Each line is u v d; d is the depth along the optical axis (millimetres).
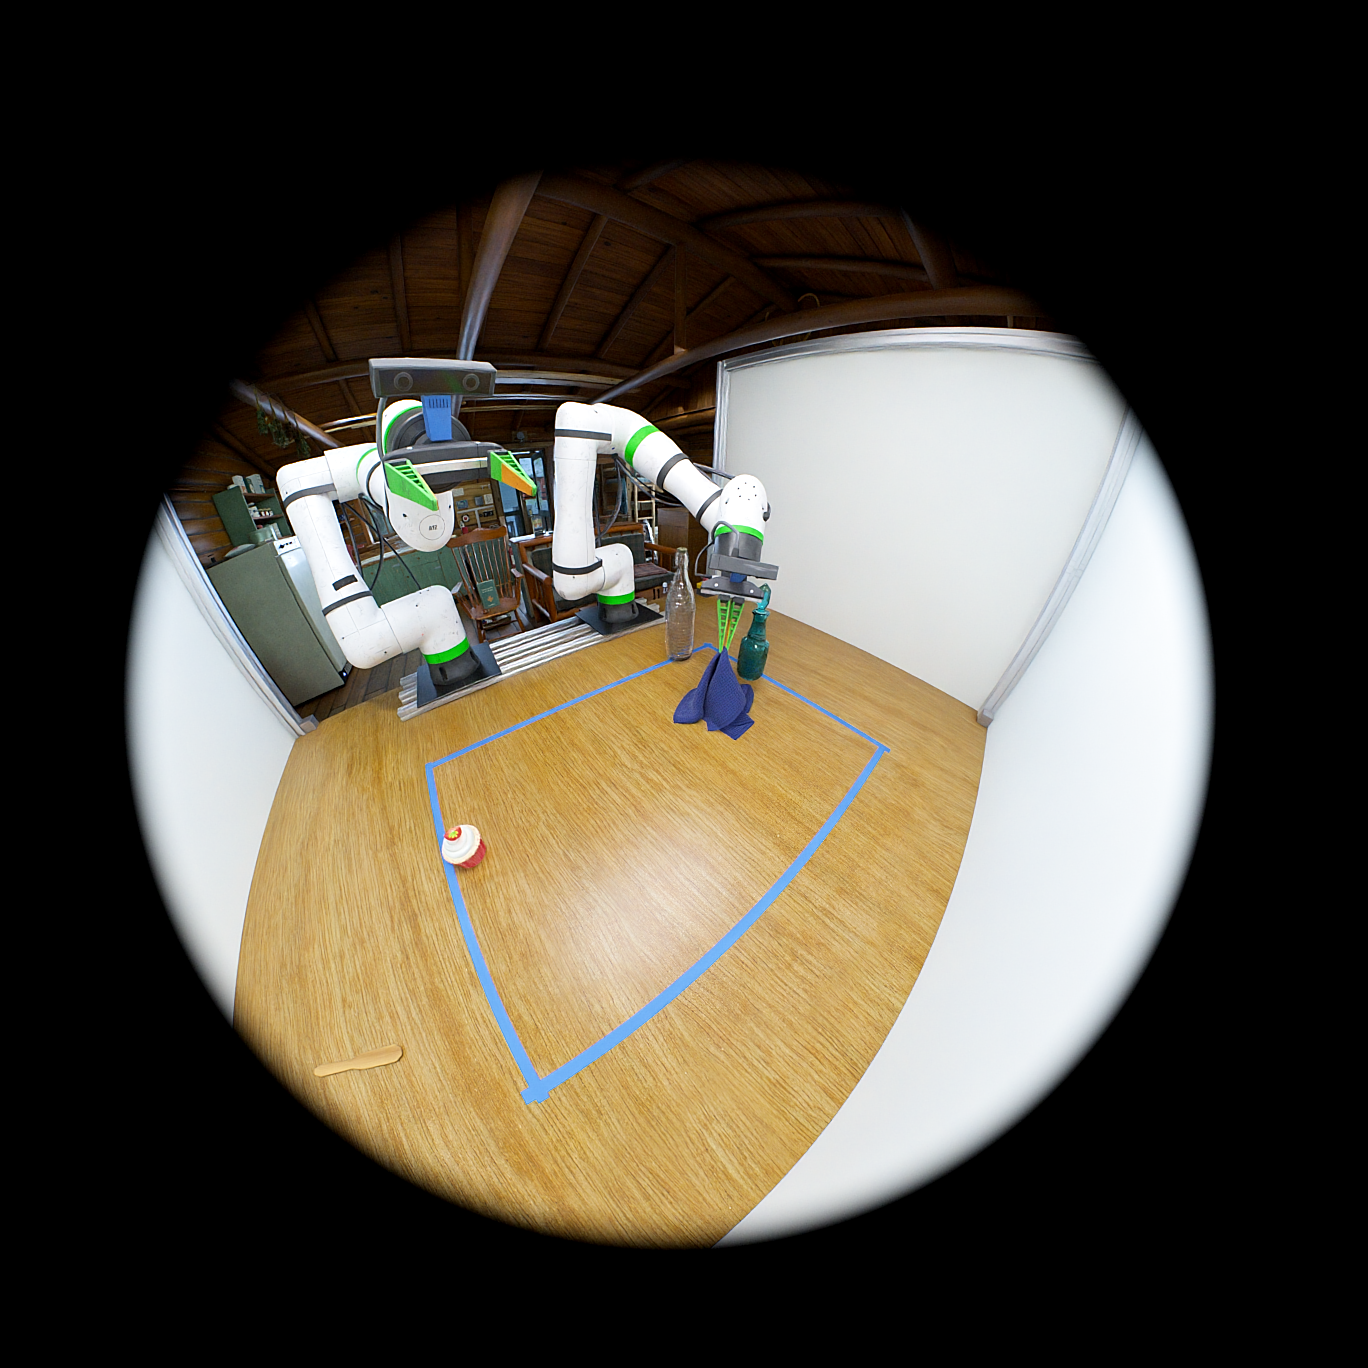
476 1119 153
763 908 372
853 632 986
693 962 319
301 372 906
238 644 390
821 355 609
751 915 365
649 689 776
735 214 746
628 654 915
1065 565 404
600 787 538
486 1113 161
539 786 533
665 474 646
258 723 440
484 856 417
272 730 486
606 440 591
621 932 348
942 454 533
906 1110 116
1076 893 134
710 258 1117
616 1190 118
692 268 1323
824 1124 160
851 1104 165
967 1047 126
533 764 574
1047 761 293
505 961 303
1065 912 134
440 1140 125
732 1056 230
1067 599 414
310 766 509
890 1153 89
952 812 466
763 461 957
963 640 692
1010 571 524
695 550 2989
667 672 839
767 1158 140
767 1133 161
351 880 341
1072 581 392
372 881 349
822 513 889
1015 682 578
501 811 485
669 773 567
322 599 445
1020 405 334
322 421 1544
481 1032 230
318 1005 190
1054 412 286
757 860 431
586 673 832
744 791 534
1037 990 110
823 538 928
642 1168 137
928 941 302
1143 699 142
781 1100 187
